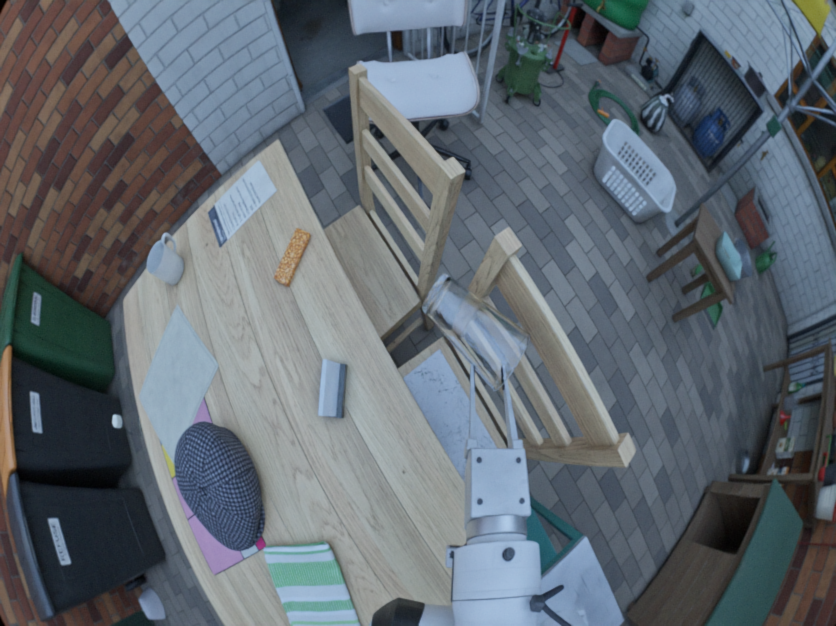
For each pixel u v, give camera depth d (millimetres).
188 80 940
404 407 542
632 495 1091
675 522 1015
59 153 458
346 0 1982
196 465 395
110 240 1092
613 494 1103
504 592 175
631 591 938
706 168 1672
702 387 1204
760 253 1470
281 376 555
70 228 746
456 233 1430
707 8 824
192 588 939
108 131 702
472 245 1414
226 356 564
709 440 1116
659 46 1626
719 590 457
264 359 564
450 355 836
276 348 569
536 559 201
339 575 445
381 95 524
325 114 1667
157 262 566
